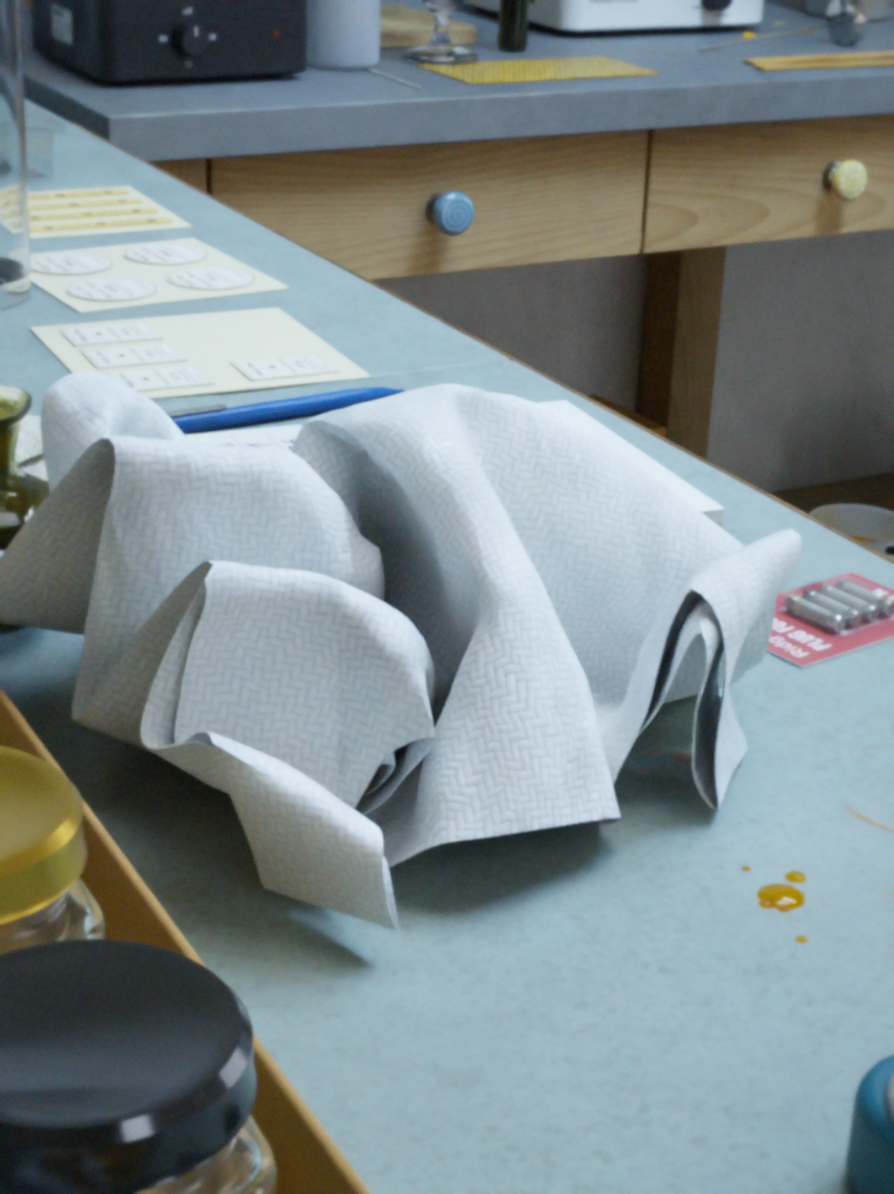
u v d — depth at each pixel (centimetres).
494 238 185.8
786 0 244.8
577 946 55.5
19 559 61.8
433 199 181.1
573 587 66.6
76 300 111.8
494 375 102.6
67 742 65.1
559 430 66.6
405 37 198.9
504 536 59.9
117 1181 33.6
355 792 57.6
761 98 190.4
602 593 66.9
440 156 180.2
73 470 59.0
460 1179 46.5
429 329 109.8
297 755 57.9
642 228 193.7
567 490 66.2
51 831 41.8
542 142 184.6
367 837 53.6
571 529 66.0
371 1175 46.5
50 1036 35.6
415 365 103.7
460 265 185.1
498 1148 47.6
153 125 163.3
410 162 179.0
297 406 94.9
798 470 297.5
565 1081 50.0
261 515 59.4
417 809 58.1
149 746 56.6
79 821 42.7
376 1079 49.8
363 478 64.7
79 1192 33.5
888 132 203.0
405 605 65.8
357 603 57.0
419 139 175.1
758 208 198.7
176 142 164.8
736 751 64.8
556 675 58.7
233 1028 35.9
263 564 60.0
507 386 101.1
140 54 171.9
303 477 60.3
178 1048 35.4
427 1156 47.2
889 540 258.3
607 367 274.6
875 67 199.7
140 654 59.3
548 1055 50.9
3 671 69.6
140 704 59.9
